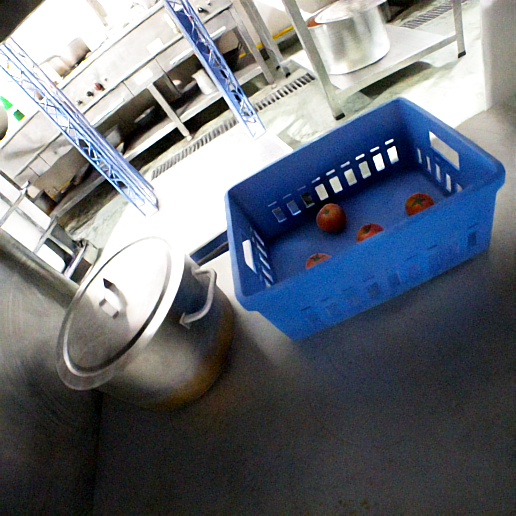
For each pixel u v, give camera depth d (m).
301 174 0.624
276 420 0.464
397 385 0.410
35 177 1.982
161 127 2.067
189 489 0.453
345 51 1.237
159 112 2.437
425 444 0.347
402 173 0.638
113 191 2.300
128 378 0.445
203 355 0.516
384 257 0.414
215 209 0.995
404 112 0.546
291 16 1.011
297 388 0.481
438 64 1.242
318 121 1.404
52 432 0.520
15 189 1.358
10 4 0.371
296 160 0.602
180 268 0.485
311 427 0.433
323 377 0.472
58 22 1.881
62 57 1.679
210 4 1.526
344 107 1.375
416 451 0.347
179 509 0.437
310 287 0.430
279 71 2.144
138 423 0.585
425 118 0.476
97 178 2.146
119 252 0.638
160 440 0.537
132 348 0.428
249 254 0.728
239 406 0.509
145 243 0.594
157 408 0.538
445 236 0.408
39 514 0.427
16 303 0.583
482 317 0.402
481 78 1.043
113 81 1.705
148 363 0.447
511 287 0.402
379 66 1.232
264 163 1.024
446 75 1.162
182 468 0.482
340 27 1.157
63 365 0.493
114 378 0.436
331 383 0.460
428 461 0.333
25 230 1.353
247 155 1.119
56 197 2.631
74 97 1.705
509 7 0.614
